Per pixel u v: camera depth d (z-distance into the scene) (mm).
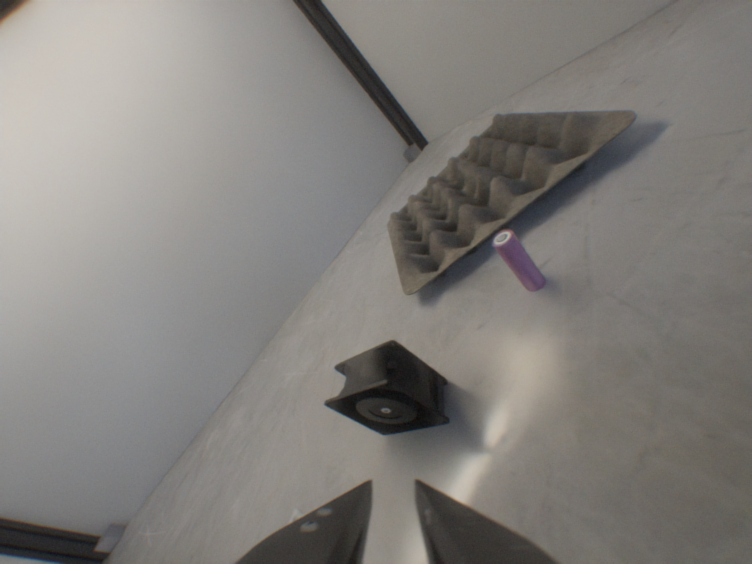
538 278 233
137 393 665
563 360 191
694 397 135
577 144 291
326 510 82
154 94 601
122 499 682
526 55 518
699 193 192
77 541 640
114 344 632
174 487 608
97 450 646
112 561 604
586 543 131
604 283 203
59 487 623
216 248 696
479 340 254
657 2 370
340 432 315
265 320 773
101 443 647
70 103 546
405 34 627
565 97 418
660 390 146
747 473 111
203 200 669
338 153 796
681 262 175
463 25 540
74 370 607
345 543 73
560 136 322
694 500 117
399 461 235
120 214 605
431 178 494
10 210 530
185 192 651
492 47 541
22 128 522
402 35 633
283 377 543
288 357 593
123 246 615
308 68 729
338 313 542
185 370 704
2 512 585
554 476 156
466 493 183
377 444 265
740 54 237
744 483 110
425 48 626
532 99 503
